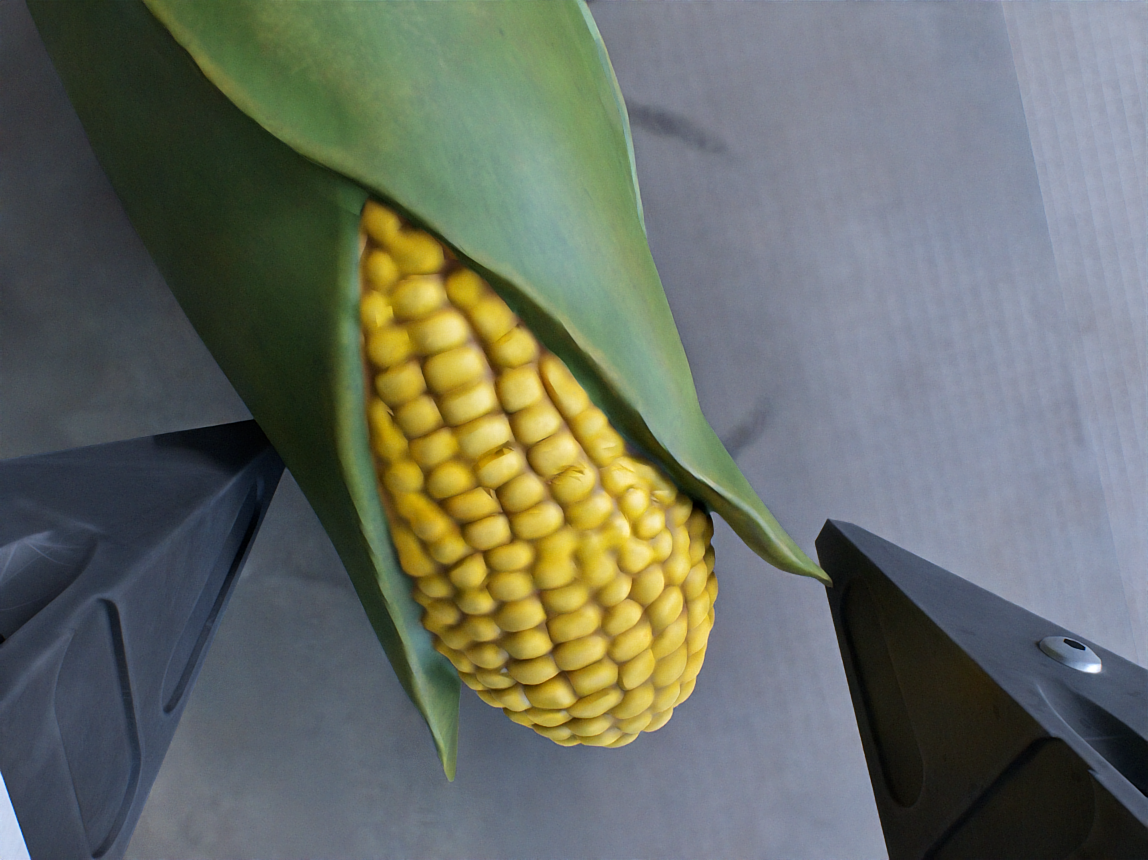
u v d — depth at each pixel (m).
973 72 0.147
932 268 0.148
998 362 0.151
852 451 0.147
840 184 0.144
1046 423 0.154
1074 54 0.150
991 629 0.089
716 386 0.142
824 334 0.145
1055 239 0.152
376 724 0.135
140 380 0.126
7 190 0.121
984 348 0.151
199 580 0.079
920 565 0.106
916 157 0.146
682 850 0.147
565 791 0.142
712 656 0.145
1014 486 0.154
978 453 0.152
